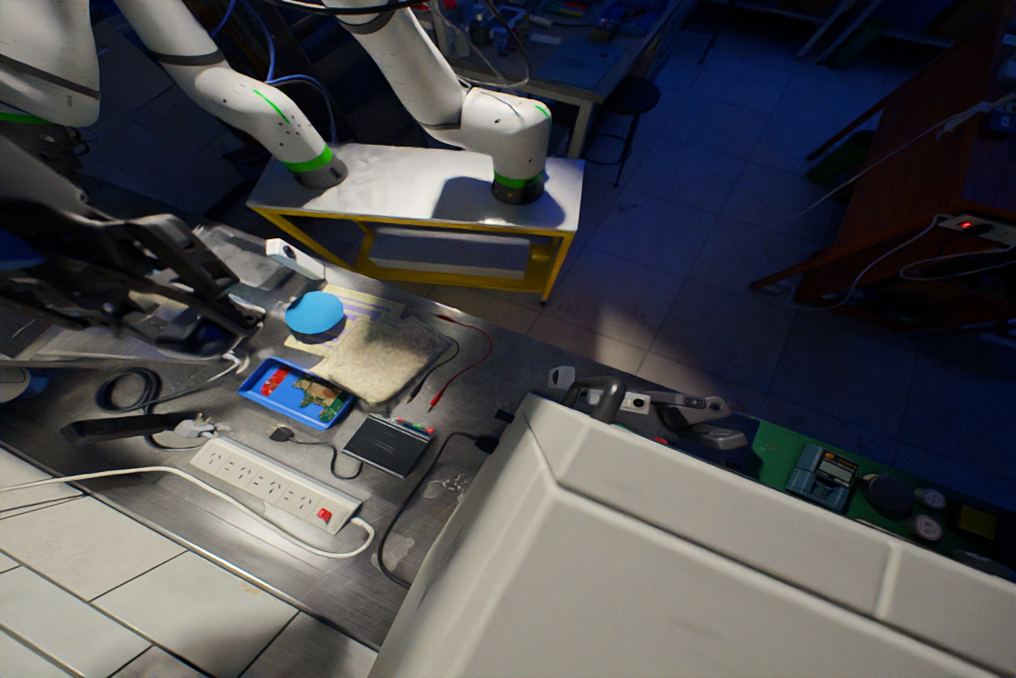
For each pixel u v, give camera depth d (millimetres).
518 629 95
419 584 299
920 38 1834
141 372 535
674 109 1902
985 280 1056
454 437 501
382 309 576
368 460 442
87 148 534
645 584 99
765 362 1375
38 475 424
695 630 95
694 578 99
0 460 424
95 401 513
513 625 95
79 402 525
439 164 834
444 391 525
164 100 1230
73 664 260
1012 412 1295
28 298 174
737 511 107
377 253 1218
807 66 2020
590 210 1657
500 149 618
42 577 314
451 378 532
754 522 106
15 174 131
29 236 145
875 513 536
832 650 93
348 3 346
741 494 108
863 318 1426
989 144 823
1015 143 824
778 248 1568
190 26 553
